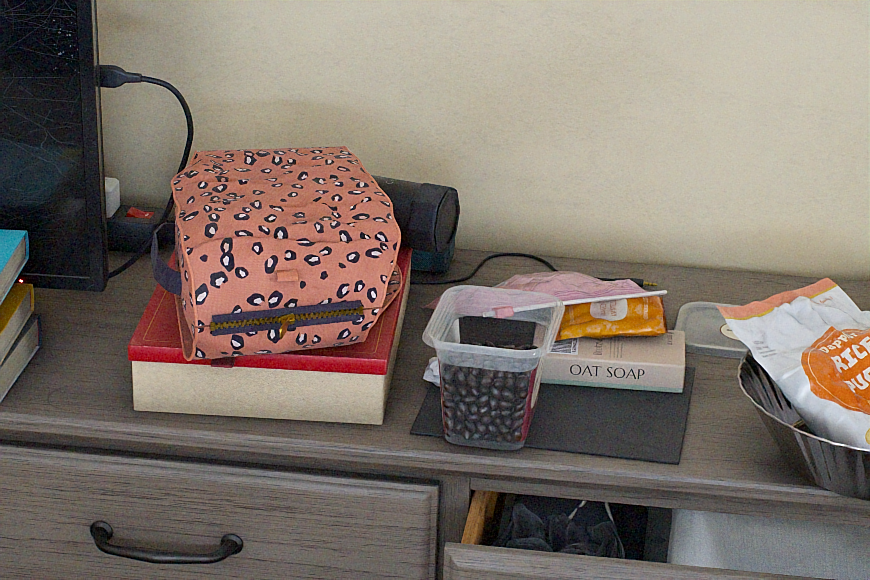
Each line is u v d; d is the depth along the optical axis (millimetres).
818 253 2293
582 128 2273
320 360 1894
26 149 2004
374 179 2137
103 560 1984
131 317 2125
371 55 2273
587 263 2294
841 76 2210
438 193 2106
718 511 1894
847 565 1946
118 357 2037
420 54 2265
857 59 2200
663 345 2023
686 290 2233
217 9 2277
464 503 1927
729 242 2302
